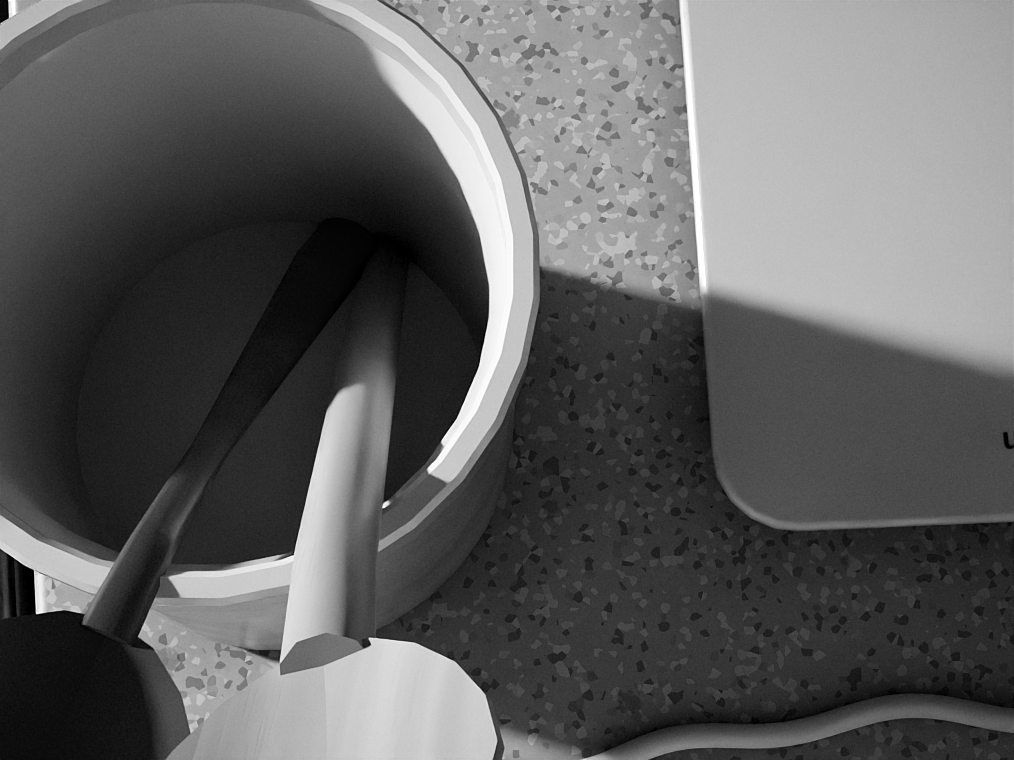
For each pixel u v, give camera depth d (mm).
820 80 492
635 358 494
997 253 482
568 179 505
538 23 515
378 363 381
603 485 487
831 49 494
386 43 356
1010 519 468
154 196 448
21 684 314
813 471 470
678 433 490
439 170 387
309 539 295
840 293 480
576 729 474
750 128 489
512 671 477
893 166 487
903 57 493
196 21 368
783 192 485
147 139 416
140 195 443
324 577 281
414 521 333
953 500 468
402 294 444
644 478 487
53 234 420
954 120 490
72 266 442
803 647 478
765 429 472
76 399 481
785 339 477
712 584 481
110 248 456
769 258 482
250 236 492
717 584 481
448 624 479
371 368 377
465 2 516
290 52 377
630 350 495
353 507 306
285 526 476
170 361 485
